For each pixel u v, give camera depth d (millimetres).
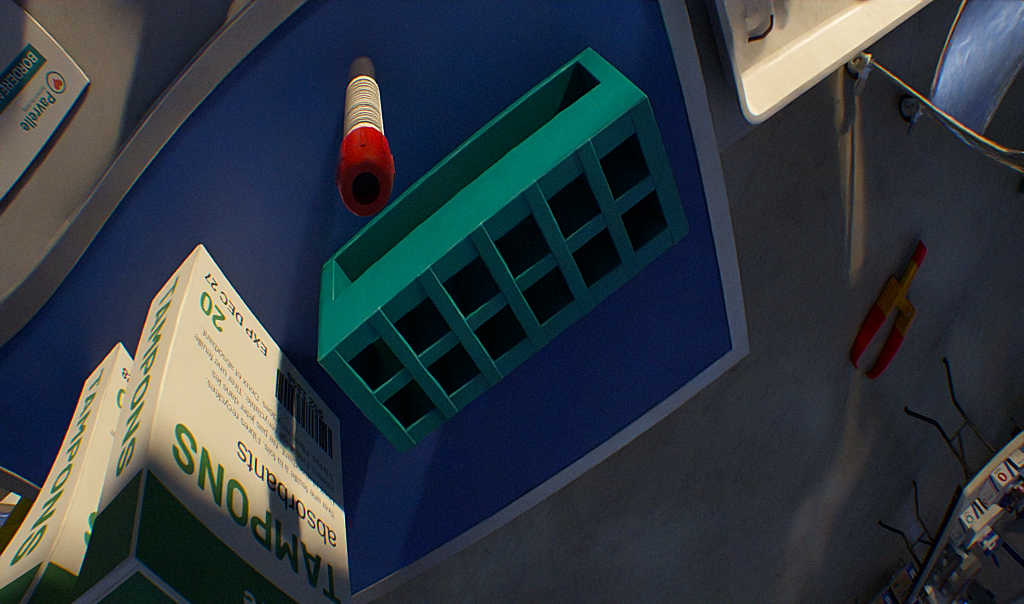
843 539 3477
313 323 274
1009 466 2087
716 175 301
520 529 2027
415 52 226
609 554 2309
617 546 2295
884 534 4067
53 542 151
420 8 217
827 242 1792
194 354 196
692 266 330
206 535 158
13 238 360
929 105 1107
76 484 171
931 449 3544
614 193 222
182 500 154
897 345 2220
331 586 221
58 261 202
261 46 201
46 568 145
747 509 2538
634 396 370
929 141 1733
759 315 1853
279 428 240
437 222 223
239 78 204
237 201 231
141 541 124
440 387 239
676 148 286
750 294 1786
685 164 293
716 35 478
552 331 242
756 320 1860
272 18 197
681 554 2531
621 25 245
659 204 227
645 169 220
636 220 244
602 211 219
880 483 3250
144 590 124
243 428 211
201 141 211
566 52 245
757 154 1514
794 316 1923
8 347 212
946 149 1796
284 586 189
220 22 358
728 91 527
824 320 2004
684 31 253
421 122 242
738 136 559
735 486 2376
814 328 2005
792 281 1826
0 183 335
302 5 199
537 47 240
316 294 267
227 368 217
